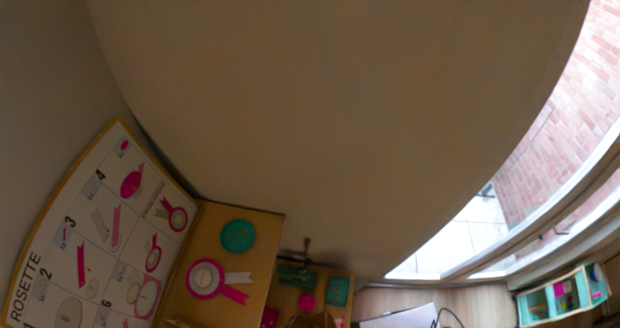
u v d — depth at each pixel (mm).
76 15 144
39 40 97
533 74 170
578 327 683
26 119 113
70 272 171
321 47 218
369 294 1326
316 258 781
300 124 308
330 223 531
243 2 184
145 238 341
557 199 467
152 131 370
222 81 268
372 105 265
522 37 145
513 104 210
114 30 200
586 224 560
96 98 242
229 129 336
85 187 227
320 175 390
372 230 530
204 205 527
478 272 1084
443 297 1264
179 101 302
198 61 245
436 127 270
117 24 193
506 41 157
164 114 329
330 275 762
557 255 790
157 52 235
